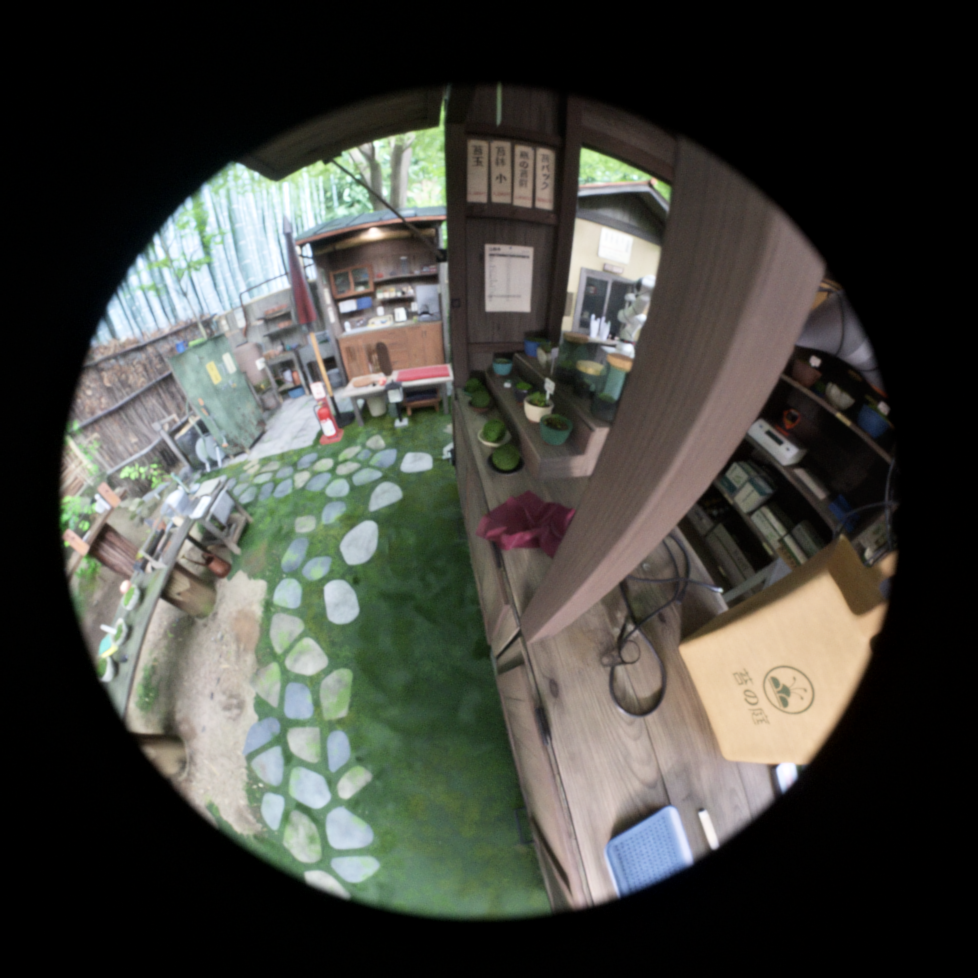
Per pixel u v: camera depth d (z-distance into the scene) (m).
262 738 0.642
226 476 1.985
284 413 2.934
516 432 0.760
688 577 0.443
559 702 0.317
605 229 1.324
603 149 0.343
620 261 1.555
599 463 0.140
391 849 0.406
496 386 0.914
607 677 0.337
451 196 0.503
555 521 0.558
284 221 0.945
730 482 1.034
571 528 0.190
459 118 0.253
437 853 0.416
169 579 0.760
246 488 1.845
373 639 1.088
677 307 0.061
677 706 0.279
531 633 0.345
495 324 0.966
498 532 0.541
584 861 0.125
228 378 1.756
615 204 1.136
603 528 0.145
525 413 0.759
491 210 0.564
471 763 0.718
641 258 1.518
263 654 0.942
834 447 0.538
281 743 0.655
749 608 0.244
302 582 1.272
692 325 0.059
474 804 0.586
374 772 0.655
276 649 0.976
